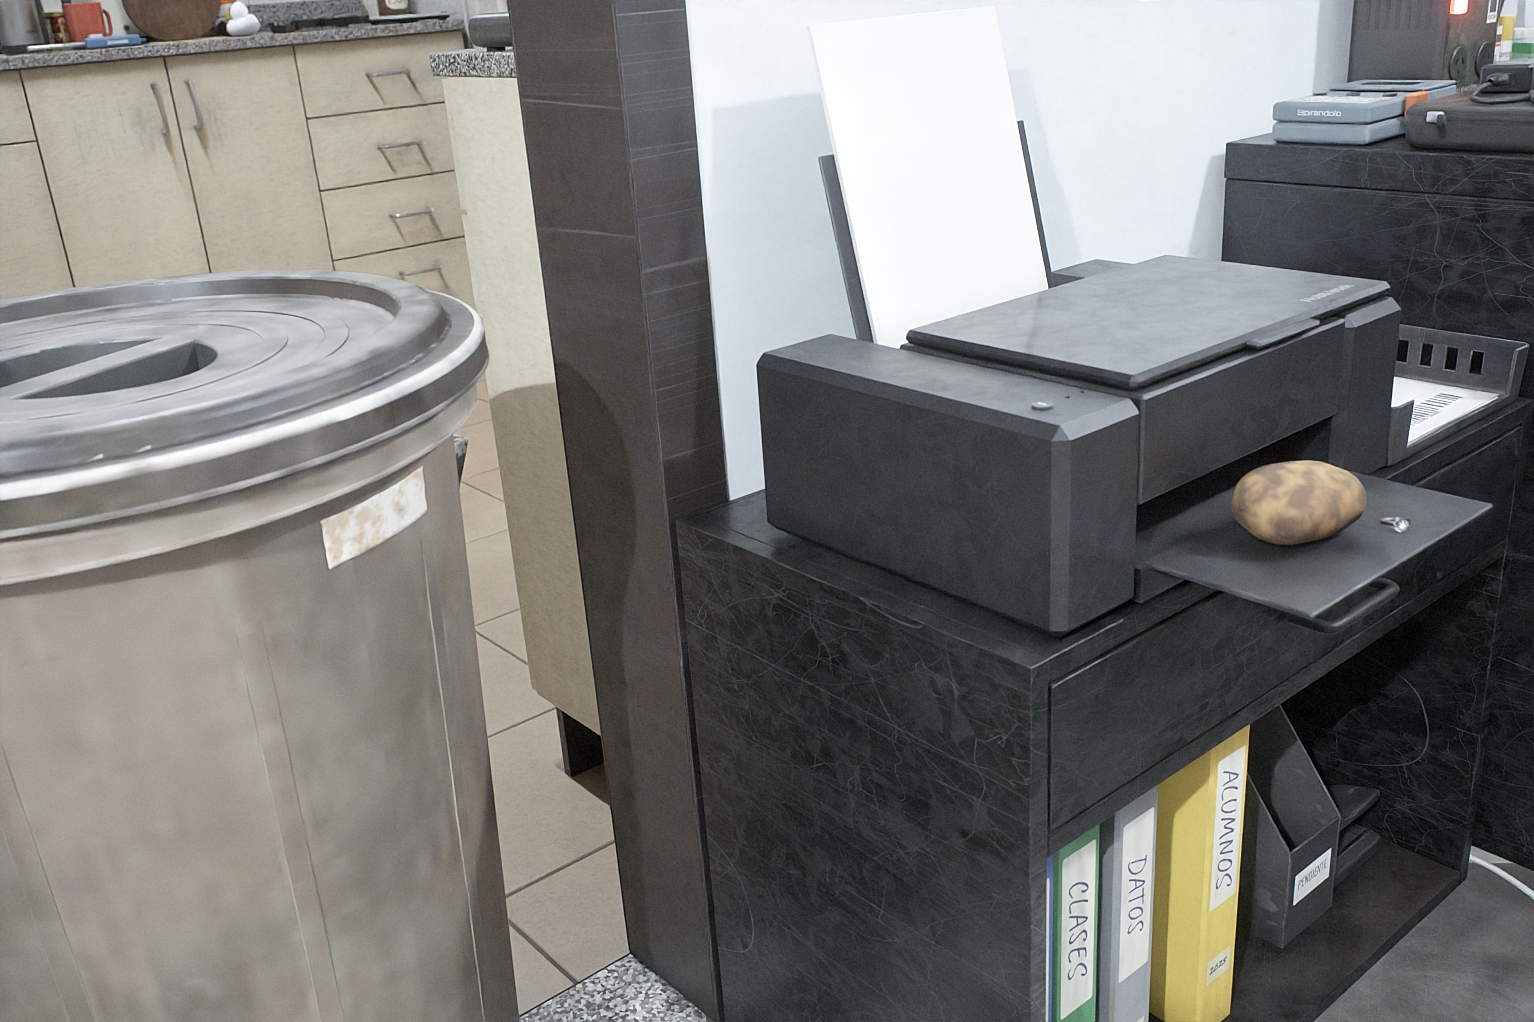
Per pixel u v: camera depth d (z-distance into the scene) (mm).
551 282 1186
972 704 917
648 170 1055
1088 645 899
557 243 1160
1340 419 1054
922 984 1055
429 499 936
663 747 1270
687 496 1158
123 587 768
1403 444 1143
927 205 1118
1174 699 985
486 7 3481
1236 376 943
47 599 754
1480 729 1398
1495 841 1505
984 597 920
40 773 791
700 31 1059
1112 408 864
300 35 3234
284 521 815
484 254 1562
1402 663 1444
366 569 875
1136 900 1124
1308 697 1546
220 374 890
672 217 1080
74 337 1030
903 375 960
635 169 1047
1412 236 1387
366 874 926
